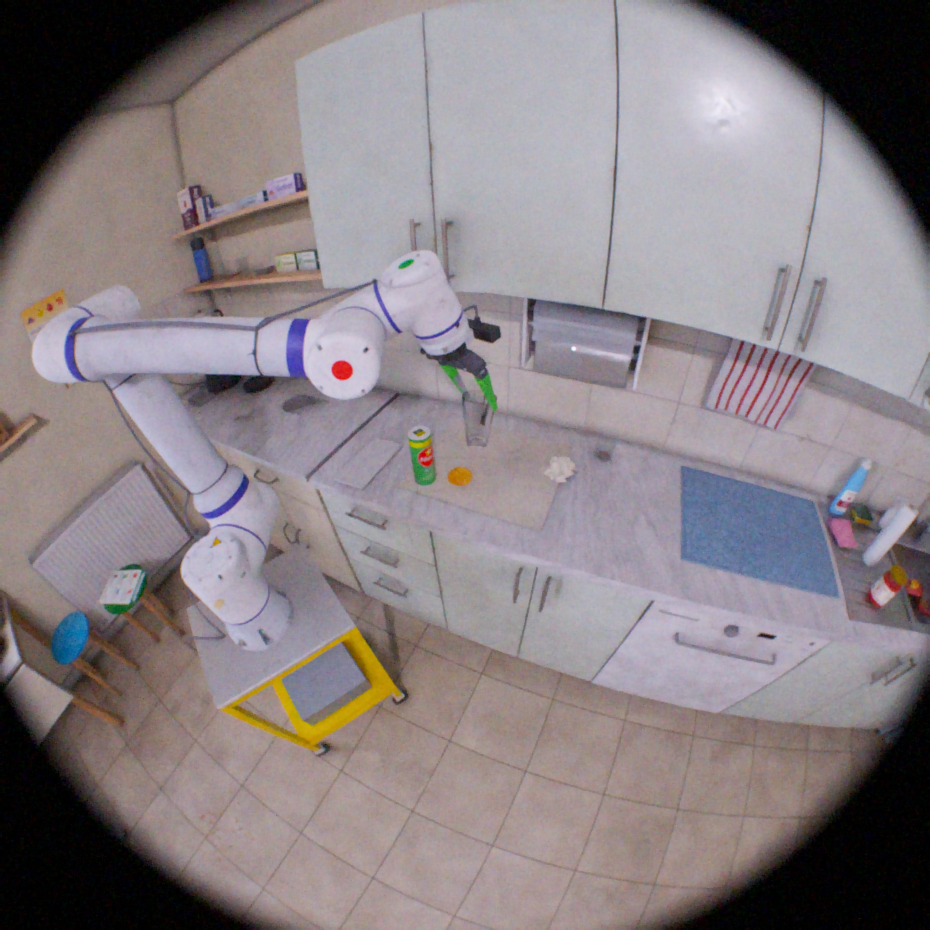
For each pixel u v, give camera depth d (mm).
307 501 1337
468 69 498
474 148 614
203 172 1220
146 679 1307
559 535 956
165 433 637
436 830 956
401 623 1680
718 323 630
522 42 426
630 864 769
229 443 1349
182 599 1717
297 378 1765
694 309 638
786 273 477
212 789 968
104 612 1328
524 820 976
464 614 1338
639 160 510
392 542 1216
